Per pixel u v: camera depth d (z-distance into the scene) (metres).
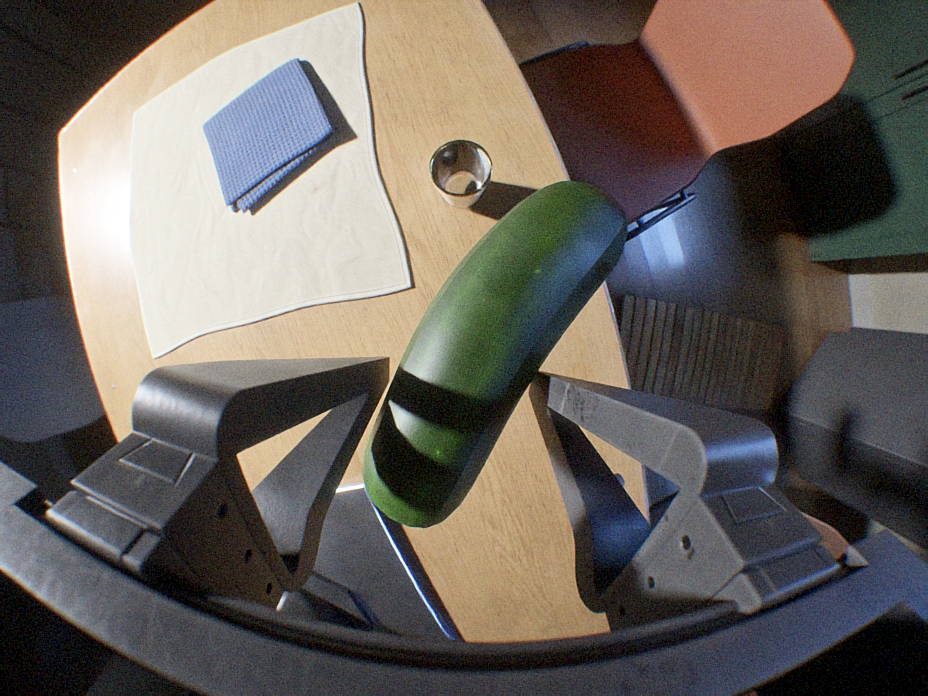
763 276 0.986
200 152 0.271
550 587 0.342
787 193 0.933
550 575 0.339
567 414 0.081
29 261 0.902
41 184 0.912
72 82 0.676
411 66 0.264
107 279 0.292
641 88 0.517
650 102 0.521
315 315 0.298
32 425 0.353
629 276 0.997
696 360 1.004
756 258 0.978
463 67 0.264
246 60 0.255
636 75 0.512
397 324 0.299
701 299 1.003
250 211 0.282
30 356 0.380
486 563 0.335
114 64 0.746
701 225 0.967
